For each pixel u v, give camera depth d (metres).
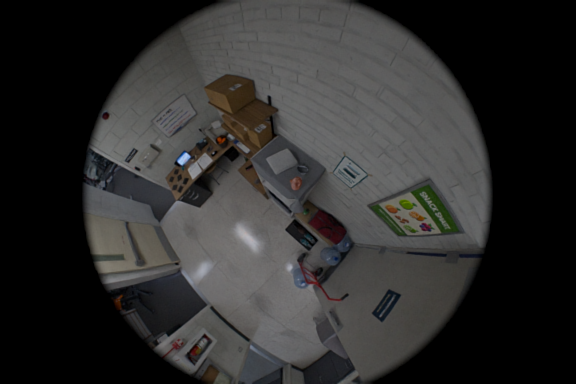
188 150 1.903
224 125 1.254
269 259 2.152
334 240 1.643
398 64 0.214
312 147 0.983
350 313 0.891
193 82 1.153
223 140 1.826
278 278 2.051
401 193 0.604
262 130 0.975
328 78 0.447
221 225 2.305
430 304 0.359
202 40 0.563
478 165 0.170
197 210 2.375
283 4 0.203
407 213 0.656
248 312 1.820
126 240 1.111
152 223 2.013
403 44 0.150
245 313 1.809
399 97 0.304
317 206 1.985
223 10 0.272
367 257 1.407
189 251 2.116
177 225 2.259
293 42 0.370
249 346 1.422
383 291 0.800
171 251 1.986
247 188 2.533
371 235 1.319
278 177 1.025
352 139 0.648
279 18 0.275
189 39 0.589
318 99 0.589
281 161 1.028
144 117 0.921
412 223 0.664
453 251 0.421
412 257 0.777
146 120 0.969
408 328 0.361
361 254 1.578
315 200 1.861
